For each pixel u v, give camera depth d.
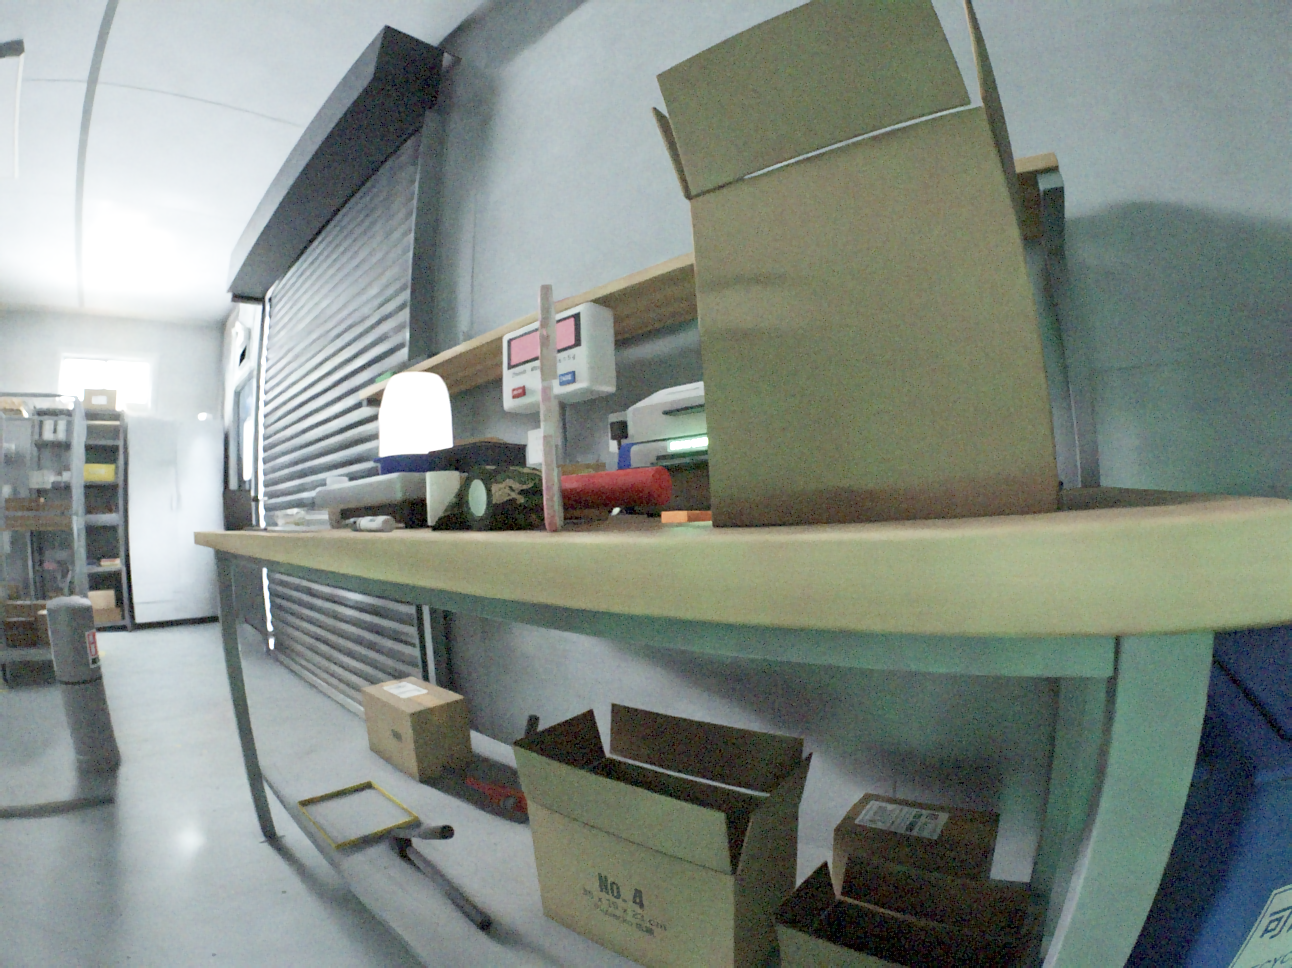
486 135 1.665
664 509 0.633
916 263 0.228
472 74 1.762
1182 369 0.599
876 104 0.227
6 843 0.552
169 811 1.127
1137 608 0.125
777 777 0.728
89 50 1.060
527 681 1.487
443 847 0.936
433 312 1.802
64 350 3.238
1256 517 0.101
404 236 1.903
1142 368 0.640
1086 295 0.688
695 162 0.292
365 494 0.648
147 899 0.713
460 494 0.455
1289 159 0.395
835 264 0.253
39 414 2.890
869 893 0.537
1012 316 0.203
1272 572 0.097
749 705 1.061
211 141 2.080
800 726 0.991
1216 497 0.171
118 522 3.361
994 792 0.759
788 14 0.229
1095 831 0.158
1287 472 0.484
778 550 0.200
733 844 0.756
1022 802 0.727
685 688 1.157
